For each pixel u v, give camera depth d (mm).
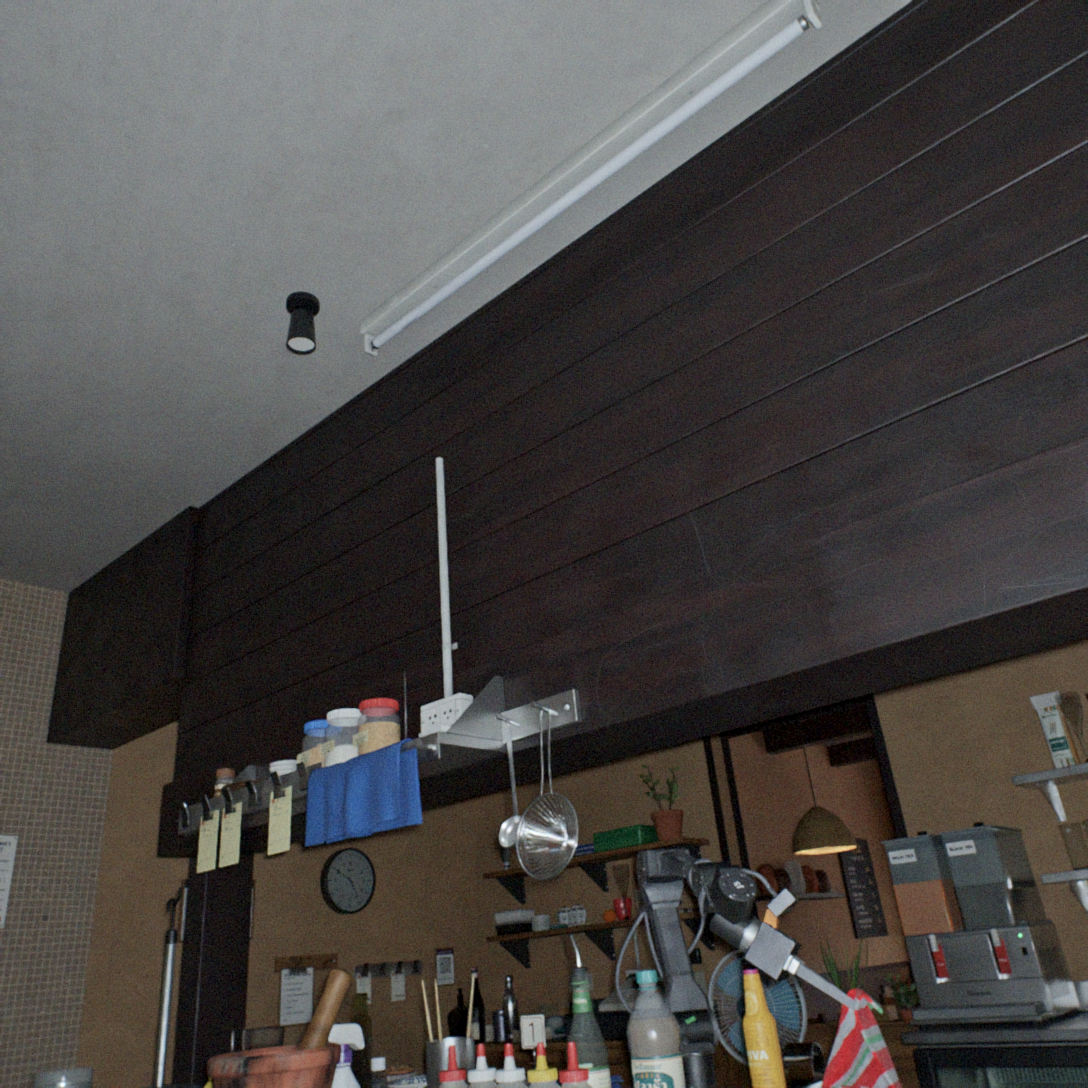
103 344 2270
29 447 2654
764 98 1777
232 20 1545
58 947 3144
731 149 1817
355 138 1781
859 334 1504
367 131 1768
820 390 1526
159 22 1537
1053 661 3325
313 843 1691
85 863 3300
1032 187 1369
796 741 7217
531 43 1629
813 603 1398
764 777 7201
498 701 1778
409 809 1581
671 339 1790
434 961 4275
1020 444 1280
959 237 1428
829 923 7166
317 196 1903
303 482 2628
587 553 1790
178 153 1778
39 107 1662
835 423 1490
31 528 3097
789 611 1422
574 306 2016
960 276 1410
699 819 4136
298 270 2094
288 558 2567
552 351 2026
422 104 1724
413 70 1658
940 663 1414
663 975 1672
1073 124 1352
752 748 7219
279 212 1934
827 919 7164
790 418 1552
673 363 1769
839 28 1654
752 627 1459
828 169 1639
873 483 1416
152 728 3283
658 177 1934
